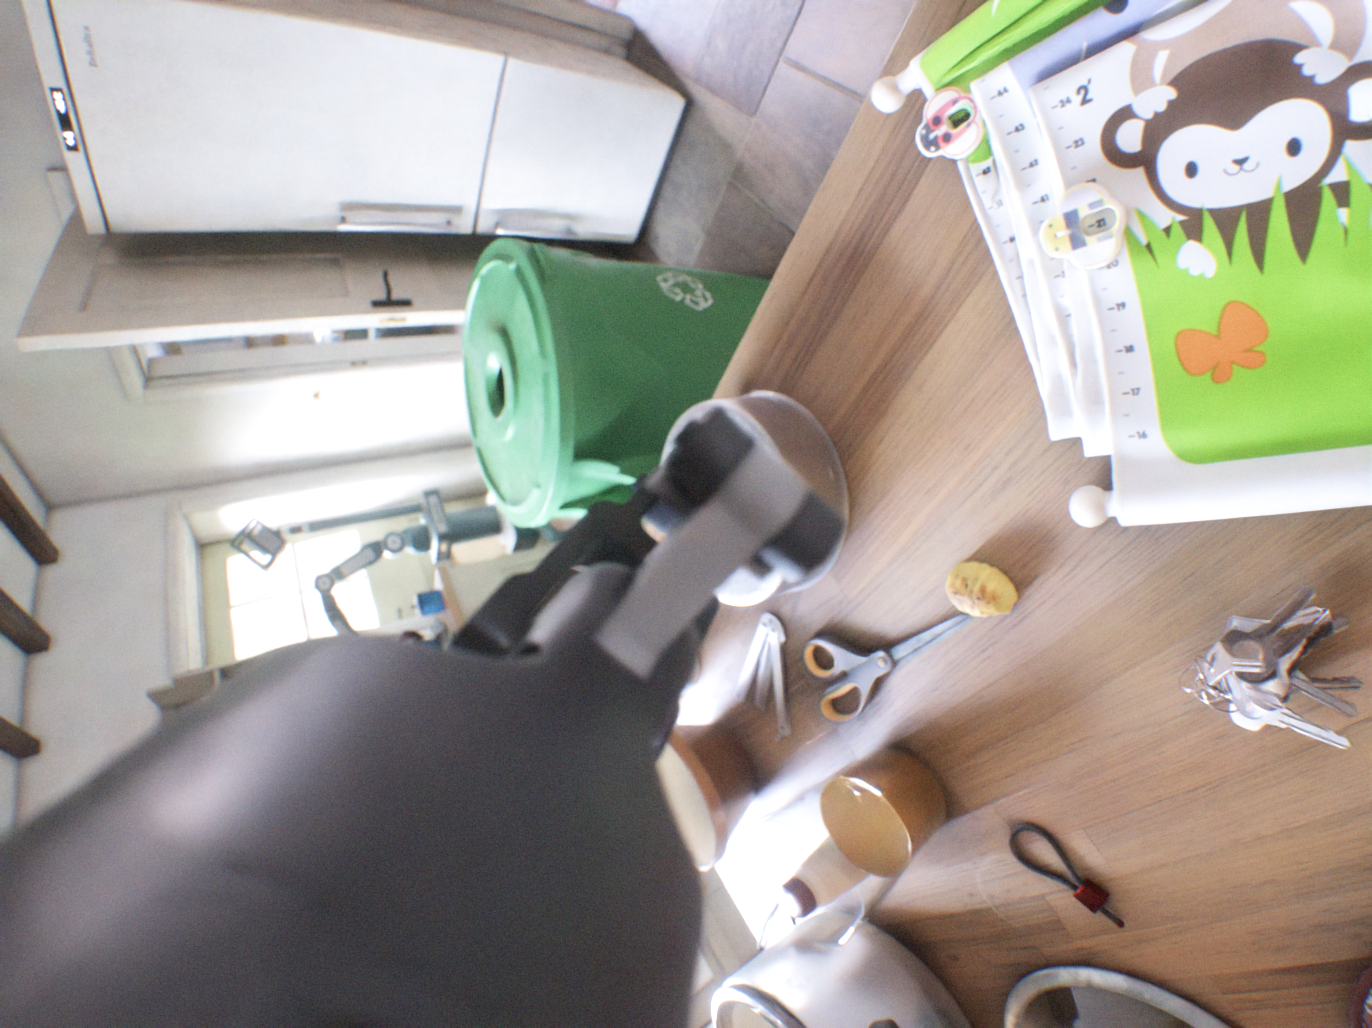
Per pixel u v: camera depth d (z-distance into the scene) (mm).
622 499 1351
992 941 407
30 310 1071
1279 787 242
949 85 320
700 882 60
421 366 2796
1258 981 248
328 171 1367
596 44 2013
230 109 1118
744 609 621
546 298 1047
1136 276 266
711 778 586
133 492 2314
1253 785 253
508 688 55
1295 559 232
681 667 73
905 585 447
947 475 402
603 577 76
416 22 1370
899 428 429
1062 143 277
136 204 1138
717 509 74
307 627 2556
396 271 1749
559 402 1056
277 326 1405
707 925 1630
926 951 468
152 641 1973
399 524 3169
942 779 437
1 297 1465
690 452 72
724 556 75
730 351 1355
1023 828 373
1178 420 259
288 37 1077
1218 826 268
